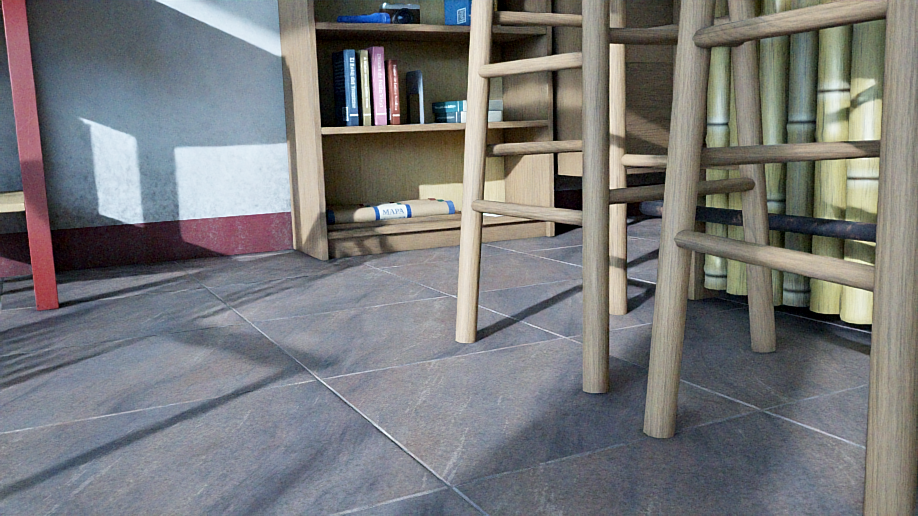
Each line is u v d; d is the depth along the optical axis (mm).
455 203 2942
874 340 677
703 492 860
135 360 1435
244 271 2306
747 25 829
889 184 659
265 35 2587
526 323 1610
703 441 995
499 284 2001
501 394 1191
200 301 1916
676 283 969
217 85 2542
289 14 2490
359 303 1837
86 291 2086
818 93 1443
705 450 968
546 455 968
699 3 909
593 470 922
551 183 2769
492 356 1386
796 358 1319
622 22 1519
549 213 1243
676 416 1080
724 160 974
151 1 2429
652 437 1016
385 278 2128
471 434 1041
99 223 2441
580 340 1469
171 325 1687
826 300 1471
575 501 849
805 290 1529
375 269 2267
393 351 1437
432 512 835
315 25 2352
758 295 1339
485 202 1394
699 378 1234
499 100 2695
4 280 2300
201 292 2023
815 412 1078
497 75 1349
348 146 2739
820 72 1434
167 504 873
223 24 2527
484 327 1584
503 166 3010
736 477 893
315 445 1022
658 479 894
